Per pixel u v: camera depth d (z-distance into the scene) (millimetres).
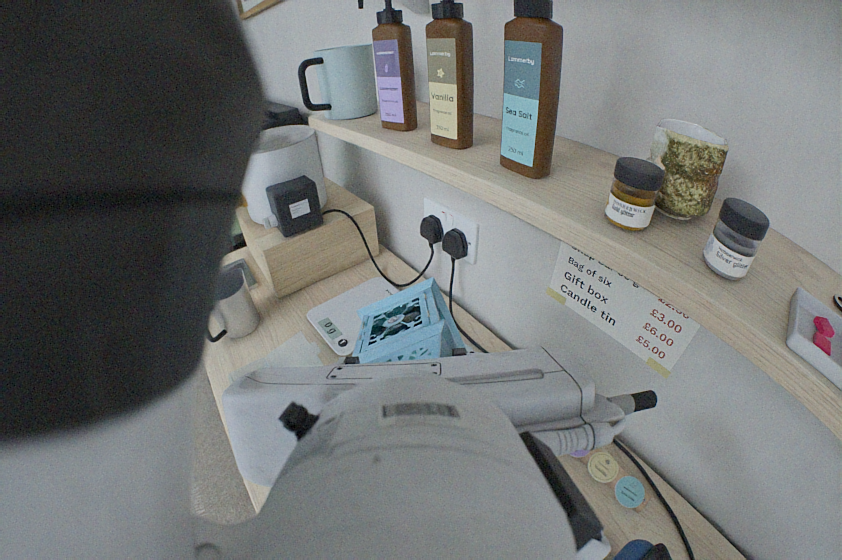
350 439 81
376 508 58
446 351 263
